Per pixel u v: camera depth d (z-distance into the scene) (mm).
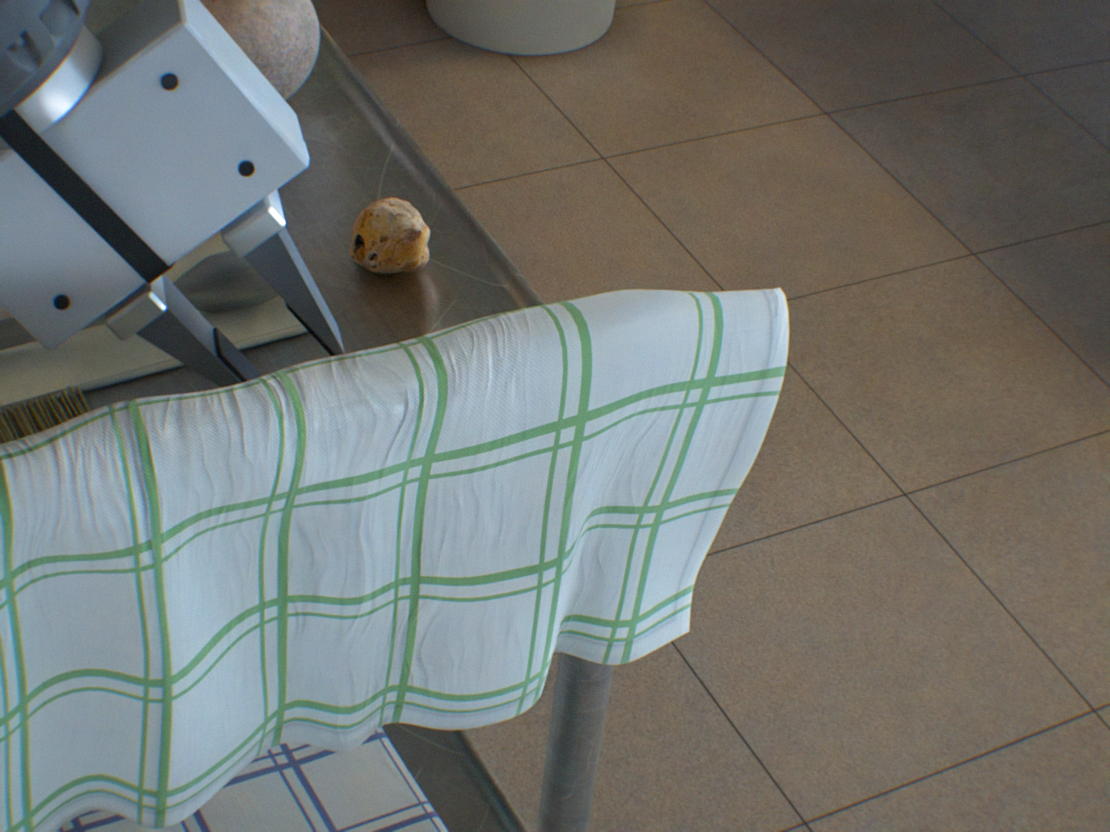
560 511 793
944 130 2765
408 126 2655
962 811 1881
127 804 797
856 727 1950
